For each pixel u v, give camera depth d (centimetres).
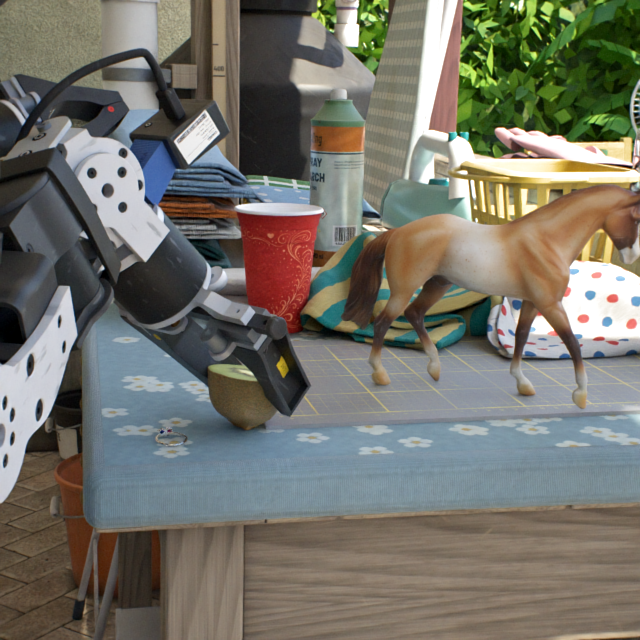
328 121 140.1
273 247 104.5
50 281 55.9
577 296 105.8
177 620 76.7
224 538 76.2
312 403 84.3
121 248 69.3
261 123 265.3
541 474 75.6
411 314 89.8
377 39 883.5
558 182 123.9
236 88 243.8
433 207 159.0
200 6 239.2
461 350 101.1
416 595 80.7
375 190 214.2
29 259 55.5
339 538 78.8
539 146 167.5
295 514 73.2
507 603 82.1
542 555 81.9
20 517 299.7
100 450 74.4
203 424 79.9
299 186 179.4
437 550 80.3
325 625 79.9
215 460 72.7
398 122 205.6
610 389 89.9
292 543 78.2
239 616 77.5
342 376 91.8
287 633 79.5
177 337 79.9
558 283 82.5
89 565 243.0
